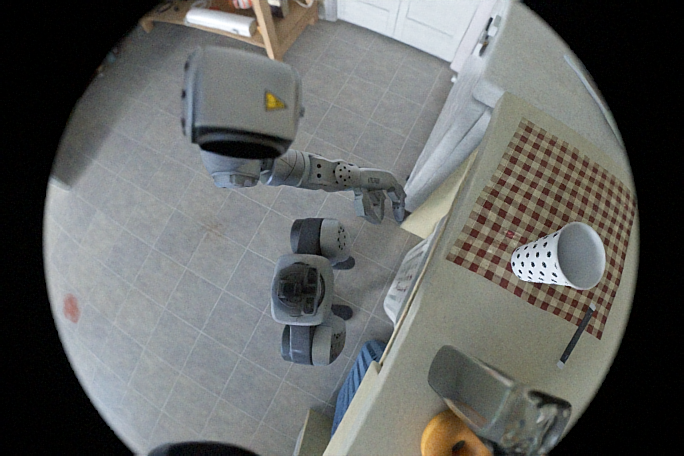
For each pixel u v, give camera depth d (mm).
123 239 1263
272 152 183
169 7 1399
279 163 371
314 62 1453
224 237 1268
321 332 526
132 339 1174
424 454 281
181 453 135
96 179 1325
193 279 1230
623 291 341
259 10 1055
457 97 802
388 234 1273
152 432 1092
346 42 1482
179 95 1417
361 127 1376
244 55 158
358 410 391
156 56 1479
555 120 392
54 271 1227
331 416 1124
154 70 1457
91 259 1243
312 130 1371
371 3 1324
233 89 143
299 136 1365
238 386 1145
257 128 144
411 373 324
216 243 1262
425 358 327
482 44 580
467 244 353
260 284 1228
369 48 1475
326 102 1403
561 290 342
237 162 260
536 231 357
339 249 575
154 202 1299
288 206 1297
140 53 1490
